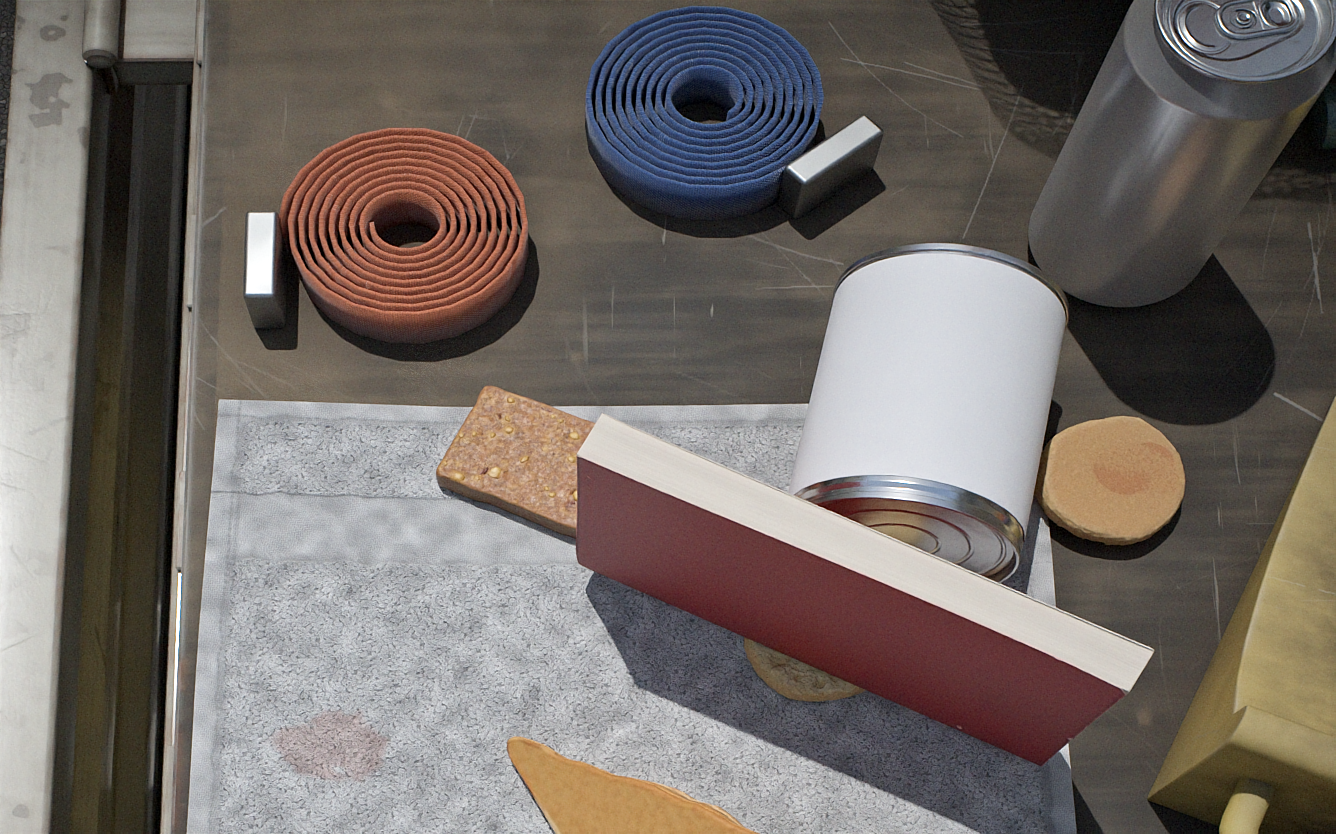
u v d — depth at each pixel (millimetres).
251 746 722
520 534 743
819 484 673
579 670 730
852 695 723
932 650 645
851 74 800
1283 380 766
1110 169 684
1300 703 667
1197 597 743
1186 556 747
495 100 796
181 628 739
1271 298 775
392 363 766
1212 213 695
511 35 804
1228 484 755
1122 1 809
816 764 721
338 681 729
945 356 674
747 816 716
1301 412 762
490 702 727
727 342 769
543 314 772
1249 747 633
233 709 726
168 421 1105
